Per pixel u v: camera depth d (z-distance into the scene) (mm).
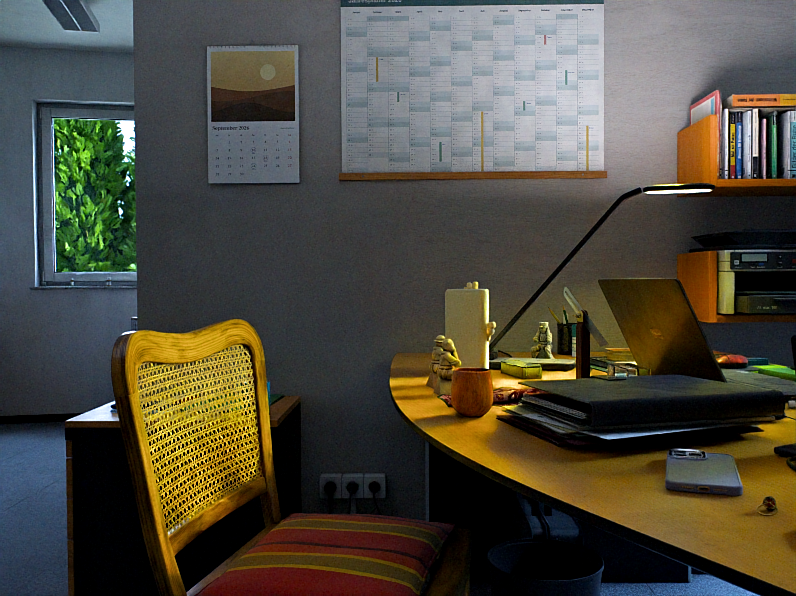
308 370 2484
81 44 5099
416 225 2467
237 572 1266
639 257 2459
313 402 2486
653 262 2458
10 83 5147
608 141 2451
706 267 2210
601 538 2400
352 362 2481
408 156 2459
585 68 2444
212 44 2463
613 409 1021
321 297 2477
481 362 1842
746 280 2389
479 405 1277
